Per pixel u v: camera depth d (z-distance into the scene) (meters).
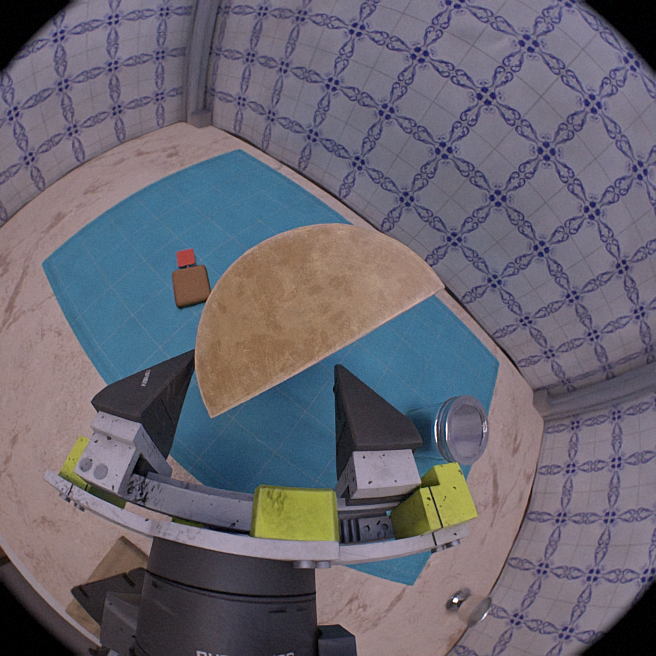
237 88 0.312
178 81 0.284
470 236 0.321
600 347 0.249
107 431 0.058
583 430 0.282
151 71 0.211
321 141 0.339
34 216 0.180
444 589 0.187
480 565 0.216
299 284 0.112
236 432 0.212
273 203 0.348
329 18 0.154
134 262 0.235
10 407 0.104
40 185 0.183
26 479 0.086
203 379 0.108
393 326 0.330
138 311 0.218
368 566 0.187
